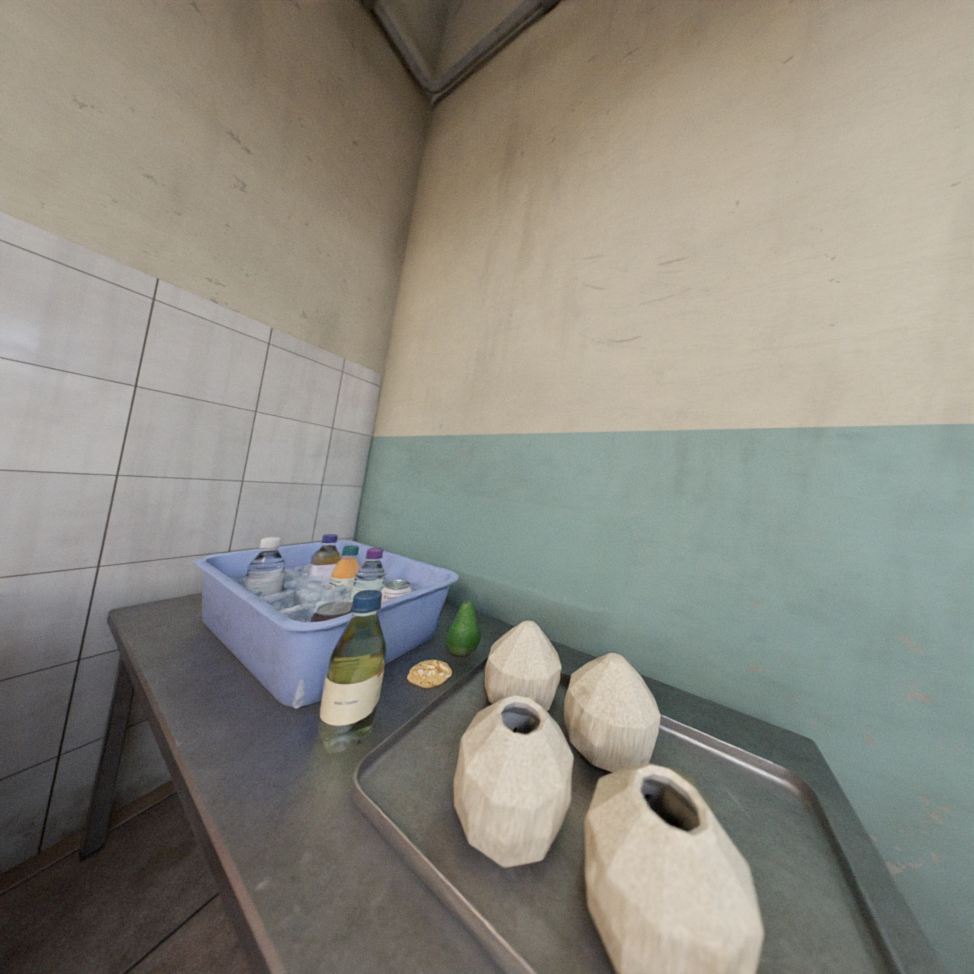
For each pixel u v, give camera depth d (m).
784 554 0.467
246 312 0.735
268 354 0.779
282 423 0.824
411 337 1.022
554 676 0.404
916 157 0.442
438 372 0.931
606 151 0.712
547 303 0.750
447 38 1.115
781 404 0.490
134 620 0.550
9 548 0.504
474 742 0.276
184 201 0.629
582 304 0.699
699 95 0.615
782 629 0.459
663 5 0.679
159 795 0.679
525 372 0.761
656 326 0.607
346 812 0.270
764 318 0.515
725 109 0.586
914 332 0.423
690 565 0.530
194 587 0.708
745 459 0.506
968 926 0.348
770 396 0.499
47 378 0.516
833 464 0.450
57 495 0.538
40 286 0.501
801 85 0.526
